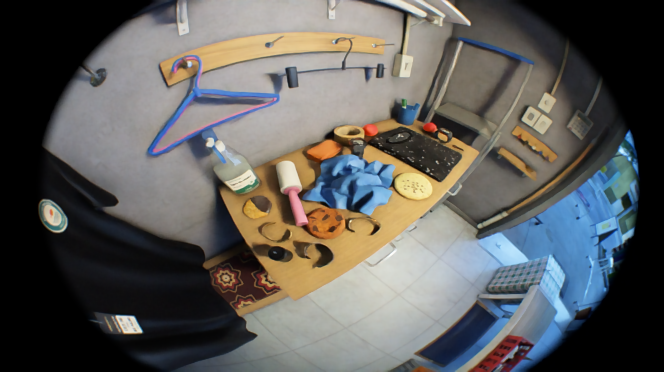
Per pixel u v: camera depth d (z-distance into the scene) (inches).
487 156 30.64
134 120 5.70
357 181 13.91
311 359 18.82
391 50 14.36
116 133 4.85
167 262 10.23
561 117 9.19
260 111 13.84
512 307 20.98
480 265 36.12
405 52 14.81
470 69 18.83
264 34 6.60
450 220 48.29
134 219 10.30
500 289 24.14
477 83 20.41
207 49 5.30
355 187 13.89
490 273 33.37
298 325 27.51
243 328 10.24
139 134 6.87
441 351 16.60
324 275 11.10
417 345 20.64
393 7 6.77
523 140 20.06
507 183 29.22
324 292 34.85
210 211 19.15
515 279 21.96
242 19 4.30
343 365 17.19
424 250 42.06
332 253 12.37
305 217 13.37
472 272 35.04
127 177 7.84
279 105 14.55
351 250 12.53
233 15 3.47
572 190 11.51
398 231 13.56
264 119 14.89
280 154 20.25
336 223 13.58
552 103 9.22
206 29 3.59
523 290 16.65
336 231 13.02
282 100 14.24
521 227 42.76
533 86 10.54
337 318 29.47
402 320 27.86
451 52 18.19
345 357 19.66
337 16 7.28
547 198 18.50
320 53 11.30
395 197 16.00
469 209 44.49
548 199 17.96
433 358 14.97
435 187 16.83
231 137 14.07
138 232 8.18
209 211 19.02
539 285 12.30
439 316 26.93
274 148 18.87
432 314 27.85
